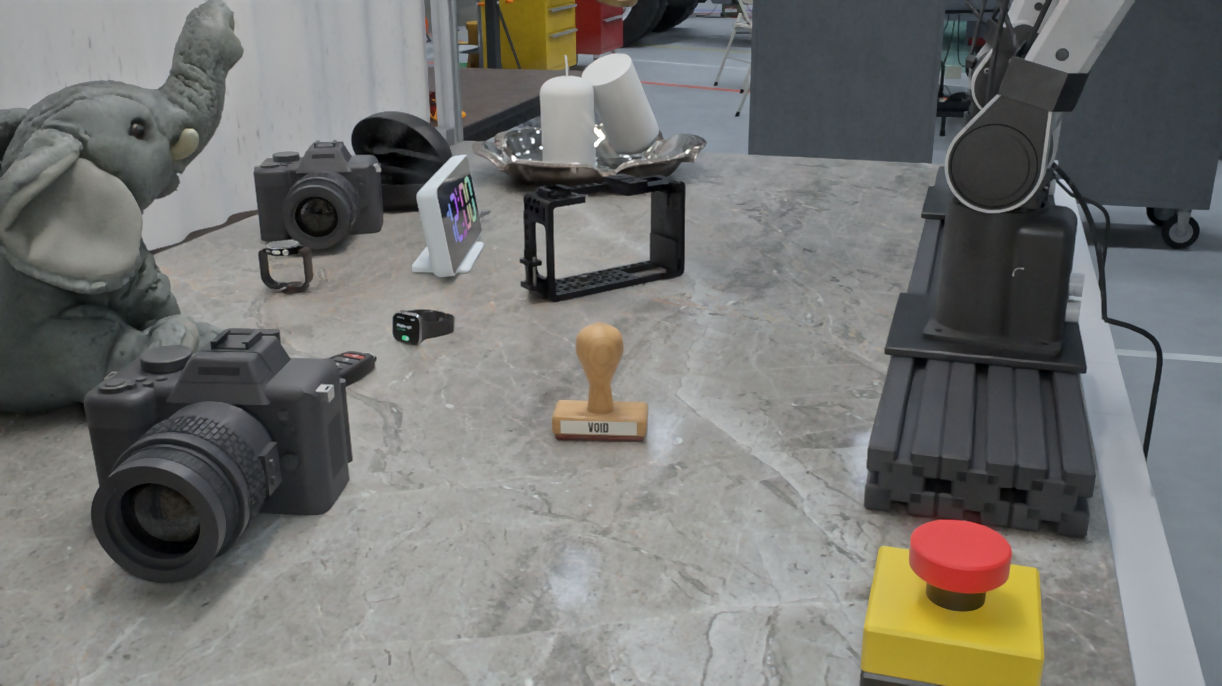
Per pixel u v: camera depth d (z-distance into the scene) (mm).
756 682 508
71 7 1083
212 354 641
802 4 4123
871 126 4202
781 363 877
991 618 459
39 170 717
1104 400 811
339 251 1193
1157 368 786
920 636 449
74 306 769
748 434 755
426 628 549
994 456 629
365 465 717
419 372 866
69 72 1091
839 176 1524
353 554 615
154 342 782
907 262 1134
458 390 831
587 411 750
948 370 751
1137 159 4001
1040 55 720
